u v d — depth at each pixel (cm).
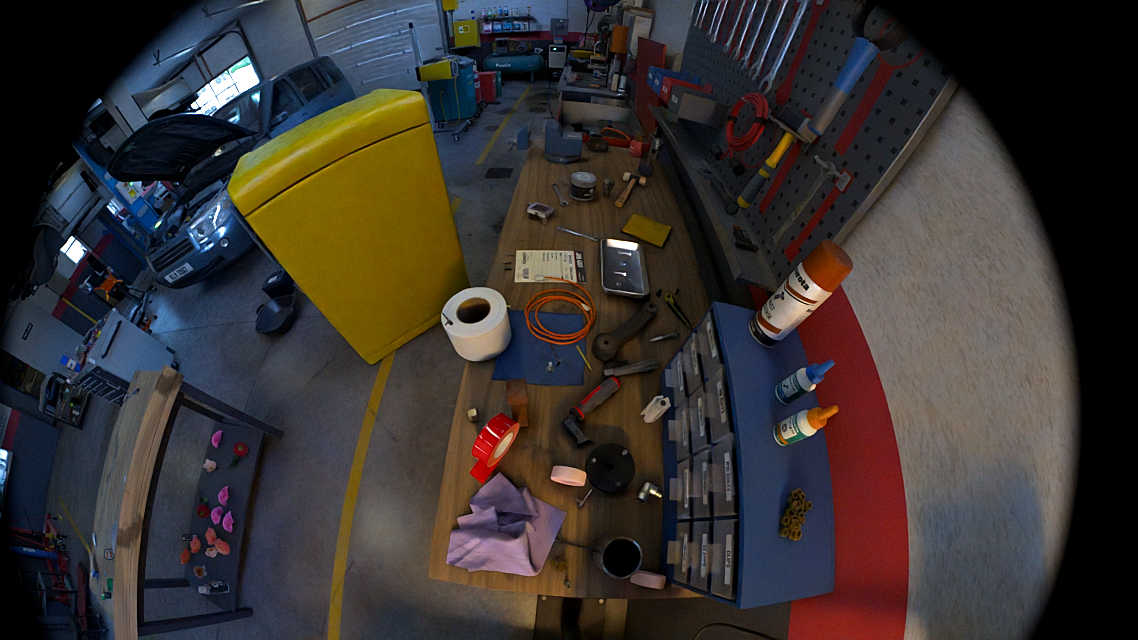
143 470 63.1
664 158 110.5
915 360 21.6
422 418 163.7
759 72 30.5
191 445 155.0
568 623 119.5
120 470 62.7
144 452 64.0
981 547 9.5
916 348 21.3
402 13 270.1
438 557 57.6
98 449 147.2
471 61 241.8
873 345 29.0
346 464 153.9
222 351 185.3
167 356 163.2
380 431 160.9
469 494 62.3
